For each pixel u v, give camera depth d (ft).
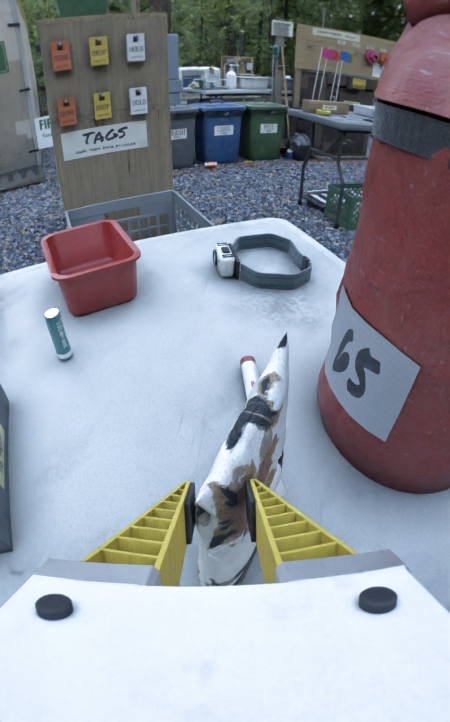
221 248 1.876
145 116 3.884
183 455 1.158
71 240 1.879
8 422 1.226
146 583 0.227
